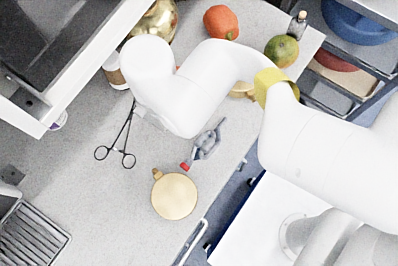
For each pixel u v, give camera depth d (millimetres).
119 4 457
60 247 753
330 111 1401
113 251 763
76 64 437
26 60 360
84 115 846
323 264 602
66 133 835
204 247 1566
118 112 845
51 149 826
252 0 914
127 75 469
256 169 1707
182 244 762
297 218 914
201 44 479
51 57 389
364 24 1056
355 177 323
